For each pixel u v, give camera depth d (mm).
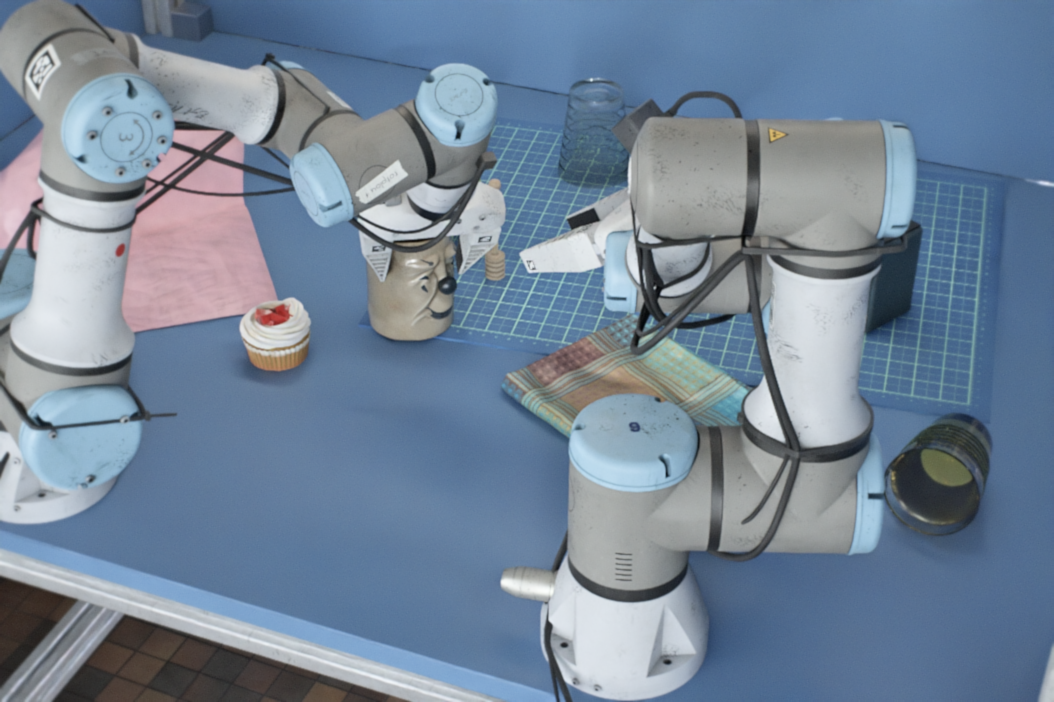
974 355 1610
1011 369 1597
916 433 1517
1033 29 1793
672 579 1228
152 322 1650
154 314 1659
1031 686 1268
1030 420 1533
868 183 1057
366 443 1503
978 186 1872
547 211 1824
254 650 1381
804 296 1106
